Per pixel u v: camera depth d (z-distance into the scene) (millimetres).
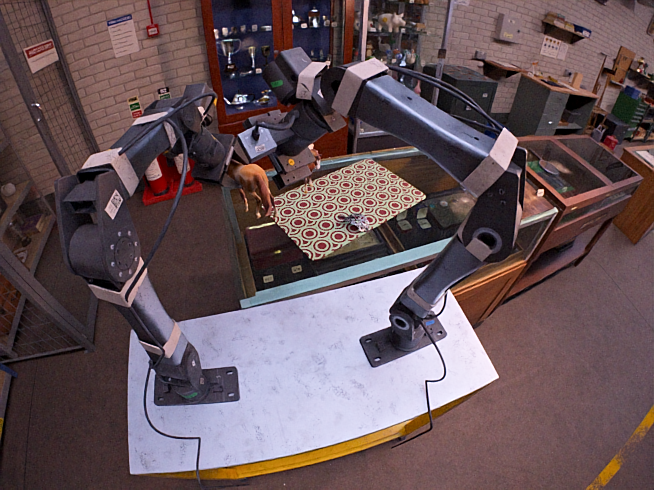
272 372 576
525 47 2695
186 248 2042
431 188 1457
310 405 531
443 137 294
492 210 294
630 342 1460
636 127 4491
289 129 422
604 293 1774
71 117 1591
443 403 528
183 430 474
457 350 608
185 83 2024
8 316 1319
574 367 1403
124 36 1554
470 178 289
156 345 395
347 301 699
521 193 325
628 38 2903
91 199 248
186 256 1991
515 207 274
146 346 392
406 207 933
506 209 282
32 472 868
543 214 963
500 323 1659
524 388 1358
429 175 1386
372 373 578
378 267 786
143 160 322
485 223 309
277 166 470
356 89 323
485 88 2362
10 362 1262
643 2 2179
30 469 874
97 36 1460
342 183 1011
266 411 518
